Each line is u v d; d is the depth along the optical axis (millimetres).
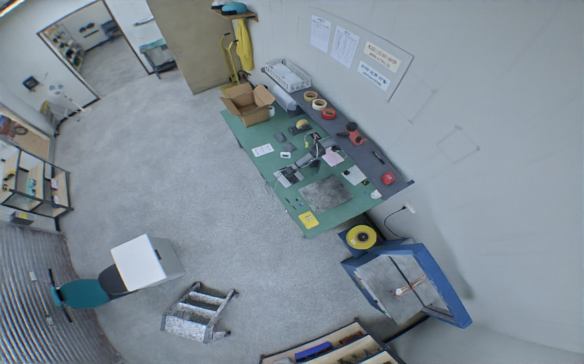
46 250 1896
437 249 1543
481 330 1213
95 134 3087
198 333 1403
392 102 1163
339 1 864
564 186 479
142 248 1393
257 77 2957
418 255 1136
